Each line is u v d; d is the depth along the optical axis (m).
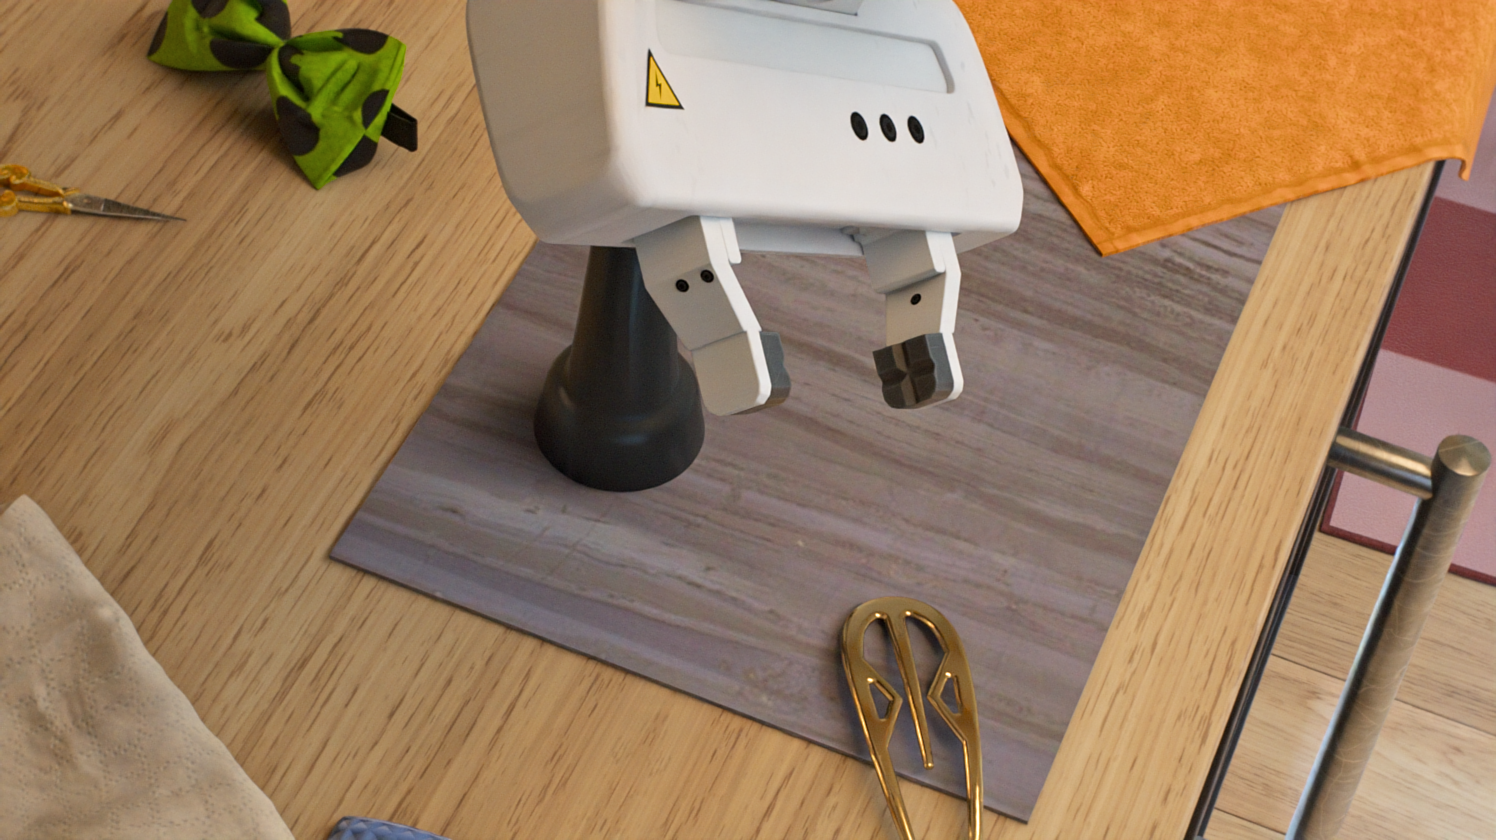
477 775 0.927
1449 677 2.162
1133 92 1.159
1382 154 1.151
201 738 0.910
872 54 0.804
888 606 0.978
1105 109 1.151
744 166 0.729
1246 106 1.160
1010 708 0.959
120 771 0.901
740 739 0.945
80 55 1.127
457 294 1.062
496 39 0.711
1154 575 1.004
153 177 1.088
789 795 0.932
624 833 0.917
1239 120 1.154
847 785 0.936
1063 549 1.006
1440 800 2.089
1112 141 1.139
